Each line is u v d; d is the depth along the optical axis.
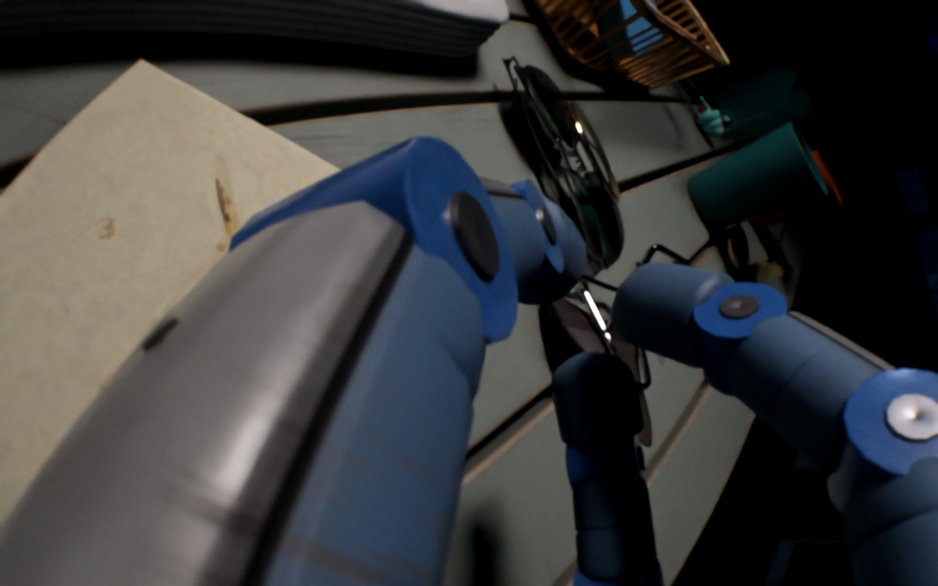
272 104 0.145
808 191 0.281
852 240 1.443
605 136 0.290
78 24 0.099
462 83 0.214
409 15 0.167
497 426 0.163
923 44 2.218
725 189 0.324
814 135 0.481
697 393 0.275
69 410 0.075
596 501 0.085
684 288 0.074
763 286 0.067
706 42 0.329
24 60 0.089
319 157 0.151
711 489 0.244
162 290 0.097
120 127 0.098
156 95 0.107
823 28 2.735
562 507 0.169
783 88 0.466
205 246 0.107
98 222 0.090
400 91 0.186
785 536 1.878
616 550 0.077
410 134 0.181
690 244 0.321
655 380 0.236
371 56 0.182
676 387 0.248
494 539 0.145
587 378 0.096
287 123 0.147
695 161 1.163
